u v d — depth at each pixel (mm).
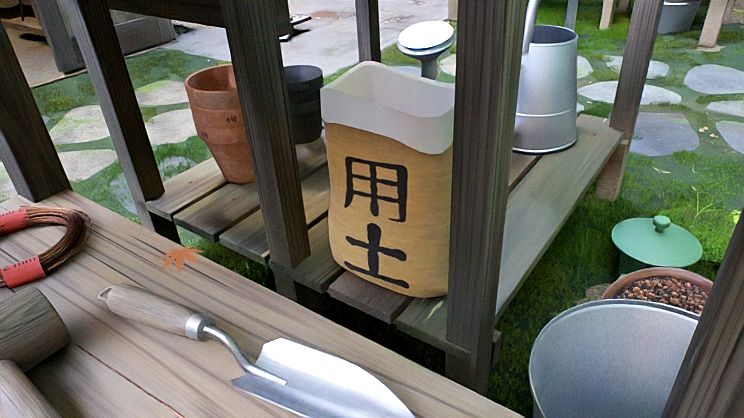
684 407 230
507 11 331
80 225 546
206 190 781
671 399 253
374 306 561
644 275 680
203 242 911
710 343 209
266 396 358
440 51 539
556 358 500
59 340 404
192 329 395
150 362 410
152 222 782
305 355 387
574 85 800
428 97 529
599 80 1459
